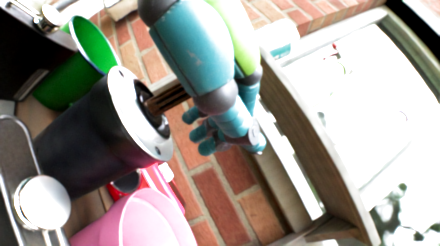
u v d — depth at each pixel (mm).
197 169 416
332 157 220
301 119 264
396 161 381
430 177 390
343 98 1490
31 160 56
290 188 333
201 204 390
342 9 479
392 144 219
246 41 72
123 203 103
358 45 618
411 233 671
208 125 157
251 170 392
